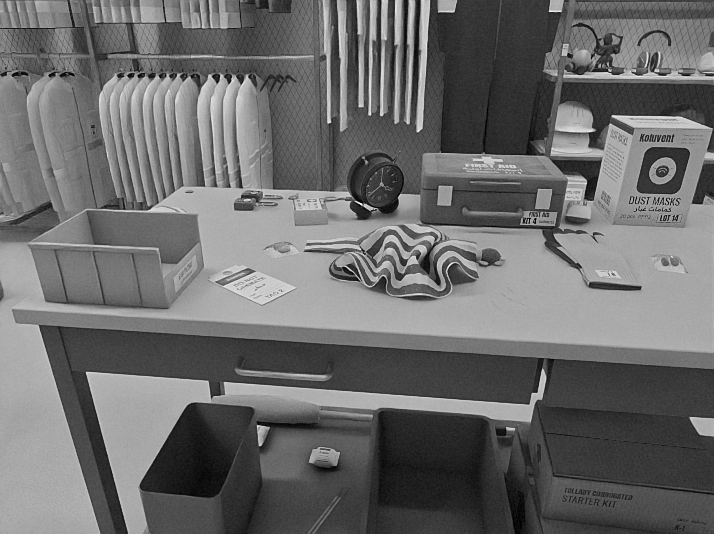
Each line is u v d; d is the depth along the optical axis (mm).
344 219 1151
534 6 2527
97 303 805
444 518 1243
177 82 2706
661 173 1064
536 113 2946
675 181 1068
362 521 1044
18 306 802
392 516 1248
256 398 1530
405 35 2894
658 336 727
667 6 2696
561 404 782
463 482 1340
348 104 2736
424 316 776
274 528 1223
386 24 2344
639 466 945
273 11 2448
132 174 2762
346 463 1402
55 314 792
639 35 2765
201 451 1328
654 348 702
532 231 1087
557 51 2842
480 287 860
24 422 1796
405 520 1238
